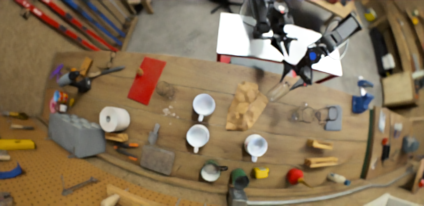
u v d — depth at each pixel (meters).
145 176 0.617
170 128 0.704
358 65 1.683
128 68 0.755
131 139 0.697
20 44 0.374
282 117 0.703
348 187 0.569
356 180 0.605
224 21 0.815
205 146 0.689
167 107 0.719
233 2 1.782
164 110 0.717
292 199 0.547
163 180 0.608
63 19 0.763
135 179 0.554
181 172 0.670
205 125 0.704
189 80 0.738
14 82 0.385
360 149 0.653
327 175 0.642
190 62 0.752
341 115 0.683
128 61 0.762
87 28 1.054
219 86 0.731
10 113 0.316
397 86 1.139
